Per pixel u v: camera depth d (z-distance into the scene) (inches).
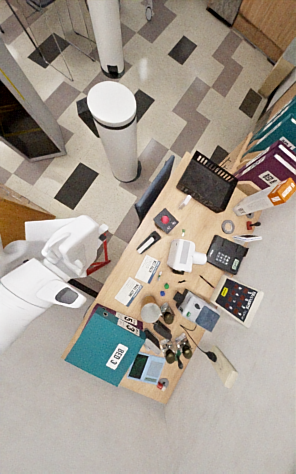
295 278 15.96
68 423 14.98
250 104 65.22
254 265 22.76
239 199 27.00
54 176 48.56
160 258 23.72
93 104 25.08
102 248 49.96
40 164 47.97
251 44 68.27
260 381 13.57
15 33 48.83
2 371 15.87
